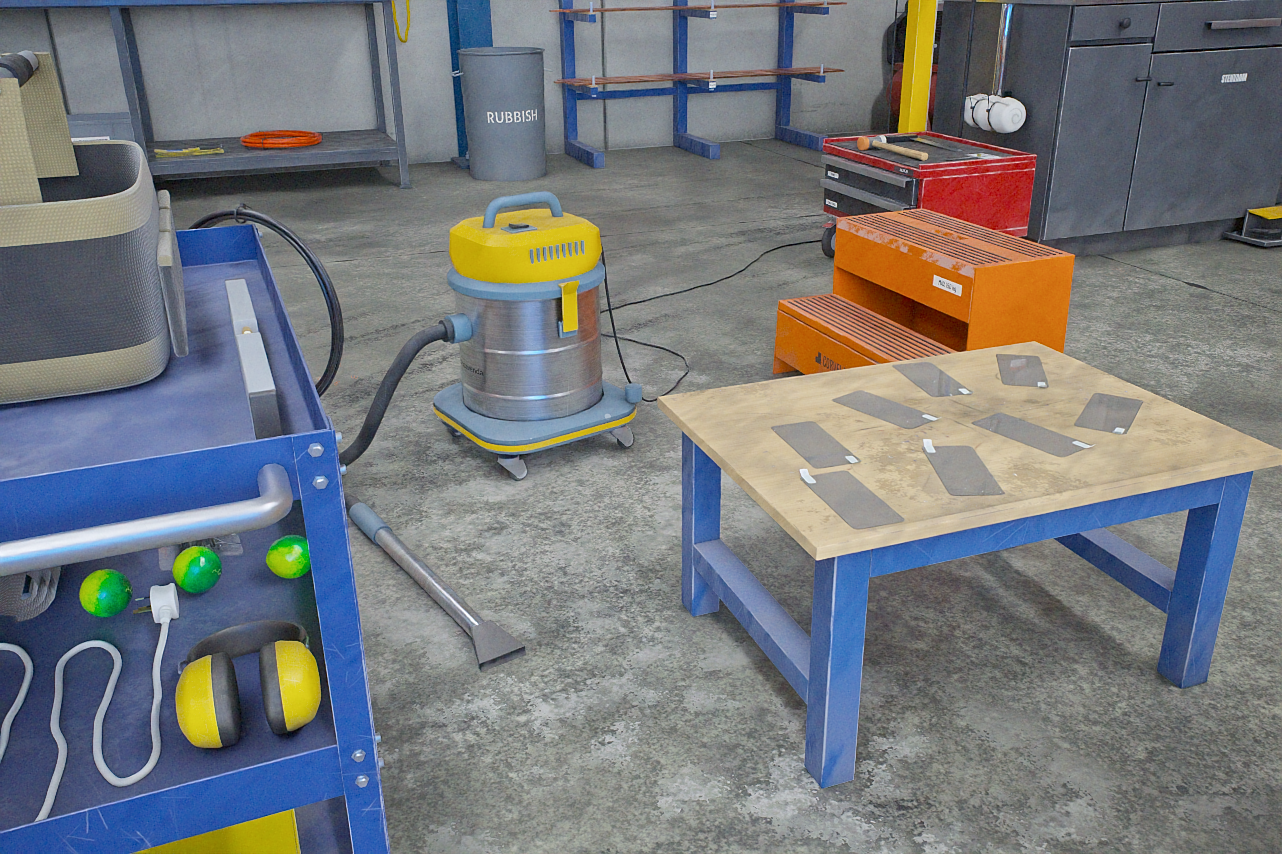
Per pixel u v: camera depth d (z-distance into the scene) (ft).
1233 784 4.721
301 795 3.093
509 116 17.773
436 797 4.702
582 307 7.437
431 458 7.948
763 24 21.319
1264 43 12.600
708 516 5.757
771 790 4.713
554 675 5.495
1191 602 5.182
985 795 4.671
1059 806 4.607
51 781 3.178
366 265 13.151
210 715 3.173
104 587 3.915
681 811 4.603
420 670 5.551
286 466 2.734
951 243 8.271
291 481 2.753
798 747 4.967
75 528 2.594
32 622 3.991
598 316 7.691
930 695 5.307
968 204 11.485
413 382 9.414
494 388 7.506
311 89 18.927
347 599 2.920
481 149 18.088
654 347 10.189
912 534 4.297
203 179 18.677
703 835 4.476
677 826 4.524
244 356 3.259
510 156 18.041
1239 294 11.497
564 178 18.373
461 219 15.487
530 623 5.932
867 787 4.723
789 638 4.964
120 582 3.957
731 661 5.584
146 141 18.189
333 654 2.963
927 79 13.525
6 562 2.330
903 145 12.585
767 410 5.436
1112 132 12.315
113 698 3.566
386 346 10.321
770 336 10.442
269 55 18.513
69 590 4.192
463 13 18.407
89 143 4.304
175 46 17.990
